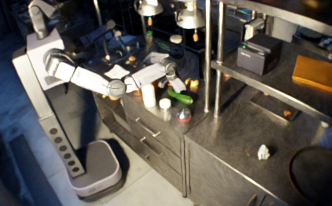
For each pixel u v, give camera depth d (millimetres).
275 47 1010
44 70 1175
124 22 4246
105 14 4790
